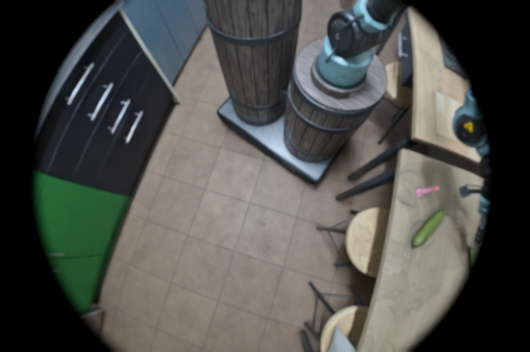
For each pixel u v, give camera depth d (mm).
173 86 1607
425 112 666
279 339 1138
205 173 1412
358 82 653
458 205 571
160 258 1280
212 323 1173
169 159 1448
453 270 523
